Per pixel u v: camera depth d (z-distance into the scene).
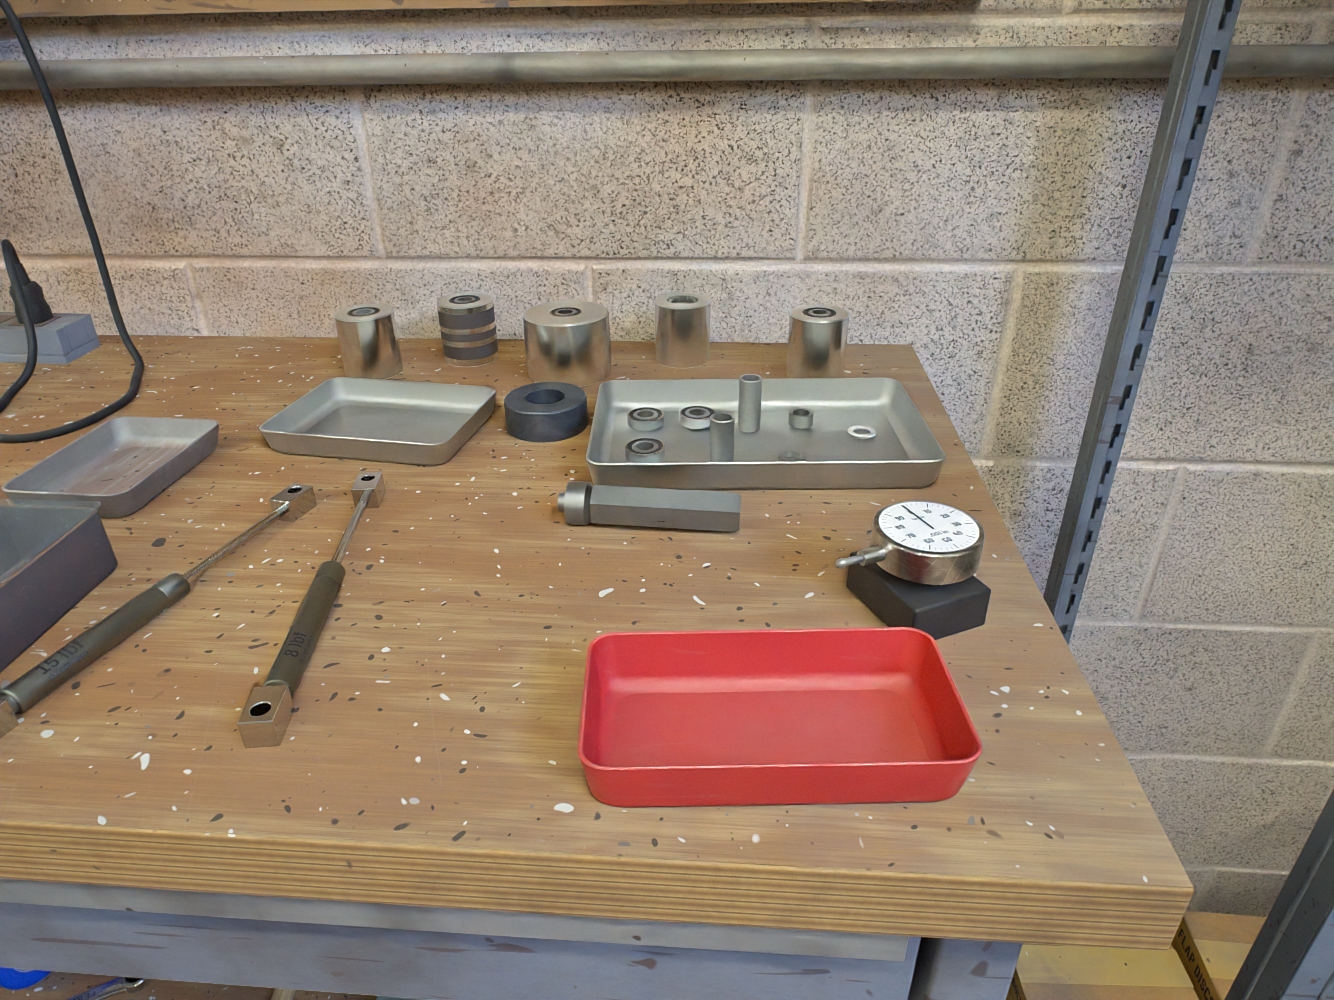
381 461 0.628
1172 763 1.084
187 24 0.759
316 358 0.825
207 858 0.351
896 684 0.410
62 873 0.363
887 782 0.339
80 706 0.408
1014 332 0.835
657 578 0.495
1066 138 0.749
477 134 0.784
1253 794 1.099
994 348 0.845
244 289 0.874
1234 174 0.753
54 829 0.349
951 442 0.646
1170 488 0.902
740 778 0.336
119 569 0.510
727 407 0.701
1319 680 1.006
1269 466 0.885
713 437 0.598
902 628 0.405
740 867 0.329
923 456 0.610
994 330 0.836
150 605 0.460
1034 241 0.793
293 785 0.364
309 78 0.744
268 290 0.873
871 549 0.437
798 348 0.742
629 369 0.788
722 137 0.770
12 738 0.390
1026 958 1.042
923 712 0.393
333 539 0.537
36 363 0.824
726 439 0.596
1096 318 0.822
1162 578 0.956
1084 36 0.711
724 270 0.828
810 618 0.460
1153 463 0.893
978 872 0.323
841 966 0.409
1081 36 0.711
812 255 0.814
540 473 0.611
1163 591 0.964
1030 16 0.710
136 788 0.364
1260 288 0.797
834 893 0.331
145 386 0.768
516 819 0.347
